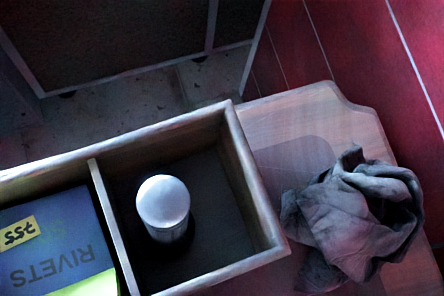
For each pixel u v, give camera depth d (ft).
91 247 1.278
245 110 1.600
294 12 2.720
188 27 3.630
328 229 1.365
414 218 1.428
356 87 2.261
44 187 1.287
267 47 3.358
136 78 4.446
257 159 1.563
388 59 1.933
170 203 0.964
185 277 1.444
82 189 1.315
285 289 1.478
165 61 4.026
